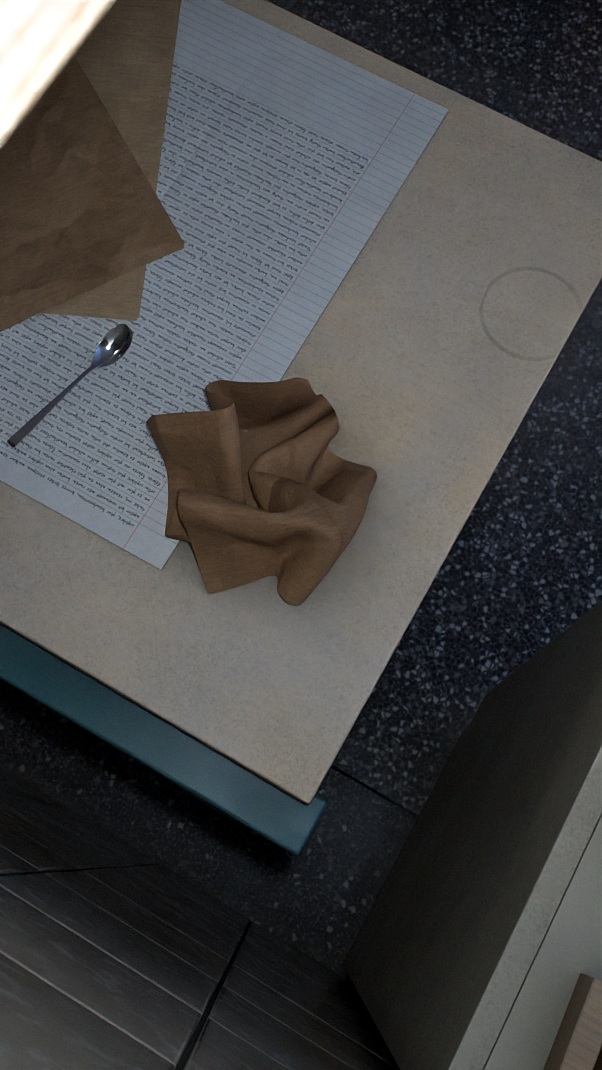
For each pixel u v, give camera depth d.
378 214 0.772
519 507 1.660
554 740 0.817
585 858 0.639
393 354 0.739
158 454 0.712
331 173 0.781
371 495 0.707
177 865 1.490
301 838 0.678
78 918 0.655
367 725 1.553
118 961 0.597
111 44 0.811
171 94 0.800
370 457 0.715
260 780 0.689
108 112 0.792
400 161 0.786
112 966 0.573
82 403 0.722
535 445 1.692
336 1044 0.785
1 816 0.936
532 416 1.707
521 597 1.616
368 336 0.743
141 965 0.625
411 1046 0.730
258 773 0.652
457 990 0.685
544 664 1.089
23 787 1.383
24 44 0.121
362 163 0.785
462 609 1.608
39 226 0.761
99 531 0.695
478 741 1.282
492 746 1.138
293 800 0.685
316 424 0.687
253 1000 0.753
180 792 1.520
